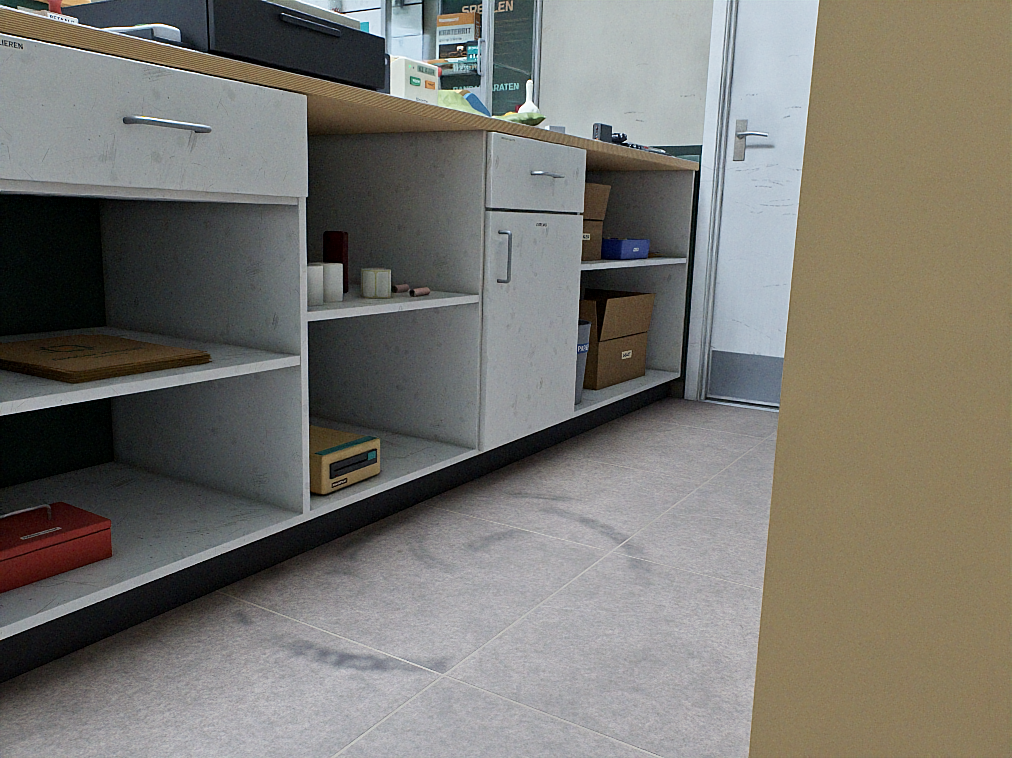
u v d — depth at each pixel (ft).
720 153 10.552
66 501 5.501
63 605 4.089
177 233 5.655
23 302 5.694
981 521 1.607
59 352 4.669
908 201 1.595
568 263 7.910
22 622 3.929
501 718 3.868
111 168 3.951
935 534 1.652
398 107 5.624
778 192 10.346
